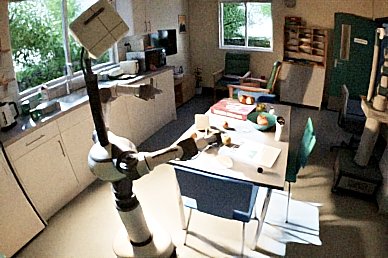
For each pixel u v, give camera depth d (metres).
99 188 1.943
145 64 2.715
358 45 2.930
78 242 1.296
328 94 3.616
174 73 3.903
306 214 1.544
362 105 1.566
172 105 3.318
